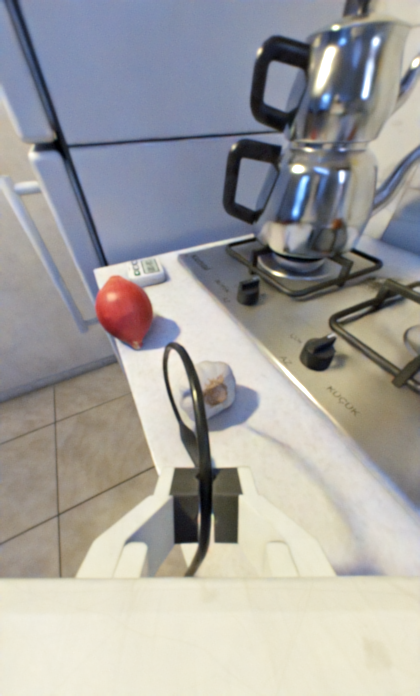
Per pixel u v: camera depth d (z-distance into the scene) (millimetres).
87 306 1181
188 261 450
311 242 332
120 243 493
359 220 319
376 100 249
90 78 335
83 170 394
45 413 1255
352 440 203
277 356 272
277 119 294
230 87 411
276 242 356
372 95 246
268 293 366
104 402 1295
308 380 247
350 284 378
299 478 193
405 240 485
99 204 434
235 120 446
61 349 1269
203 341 310
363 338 290
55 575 812
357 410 222
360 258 442
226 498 74
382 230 517
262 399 246
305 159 295
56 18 293
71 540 878
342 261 353
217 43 370
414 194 448
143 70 353
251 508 68
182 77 377
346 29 227
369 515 175
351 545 163
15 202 406
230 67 395
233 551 162
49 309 1108
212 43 367
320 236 324
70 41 308
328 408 224
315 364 248
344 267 352
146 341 313
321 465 200
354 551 161
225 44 375
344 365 261
